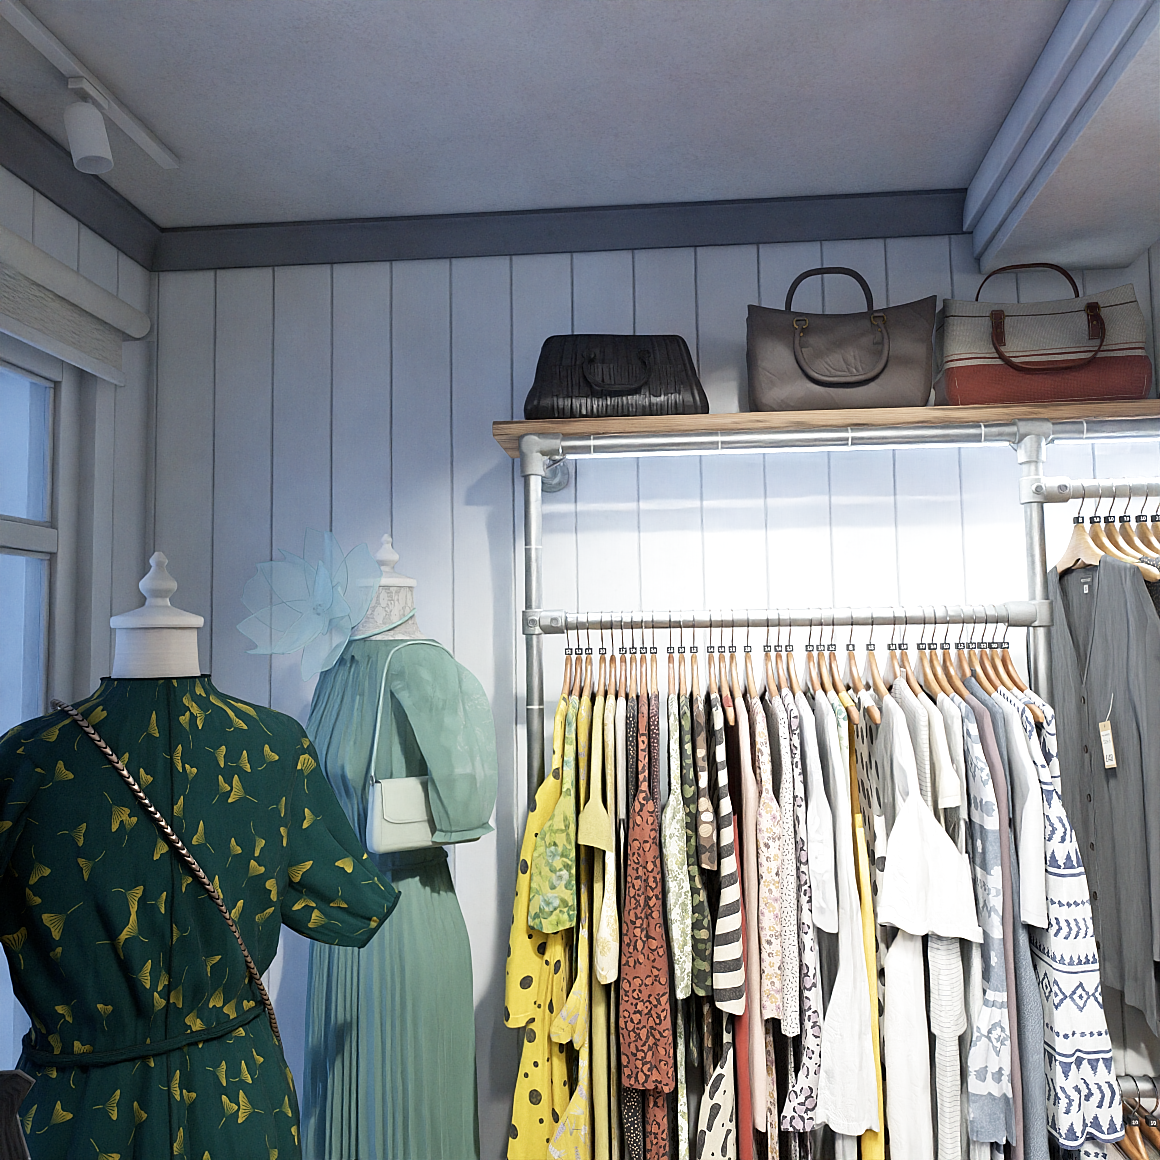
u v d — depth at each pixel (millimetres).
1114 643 1568
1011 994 1420
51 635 1890
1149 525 1993
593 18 1441
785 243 2094
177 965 1161
